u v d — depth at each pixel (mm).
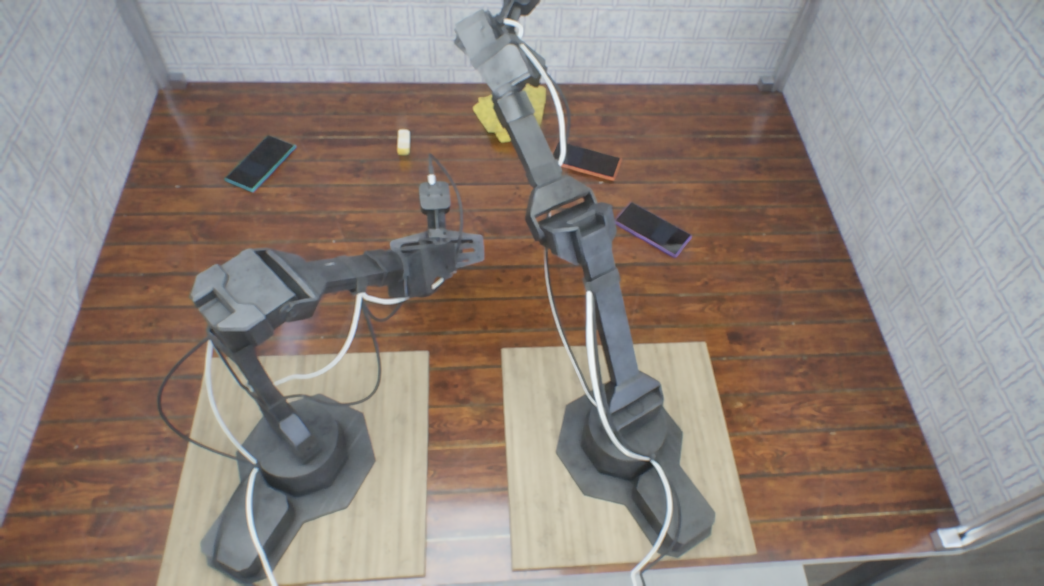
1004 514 992
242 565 948
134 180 1411
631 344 987
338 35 1520
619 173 1514
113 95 1370
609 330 960
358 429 1118
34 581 979
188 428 1121
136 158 1446
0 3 1045
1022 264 976
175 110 1534
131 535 1022
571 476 1105
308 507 1042
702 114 1643
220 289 735
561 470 1111
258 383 837
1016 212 985
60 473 1067
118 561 1001
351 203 1415
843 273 1395
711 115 1643
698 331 1293
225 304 731
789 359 1271
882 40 1293
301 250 1339
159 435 1111
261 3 1444
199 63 1553
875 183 1327
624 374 996
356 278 850
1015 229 987
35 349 1108
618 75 1667
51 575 985
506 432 1141
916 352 1216
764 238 1435
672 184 1505
